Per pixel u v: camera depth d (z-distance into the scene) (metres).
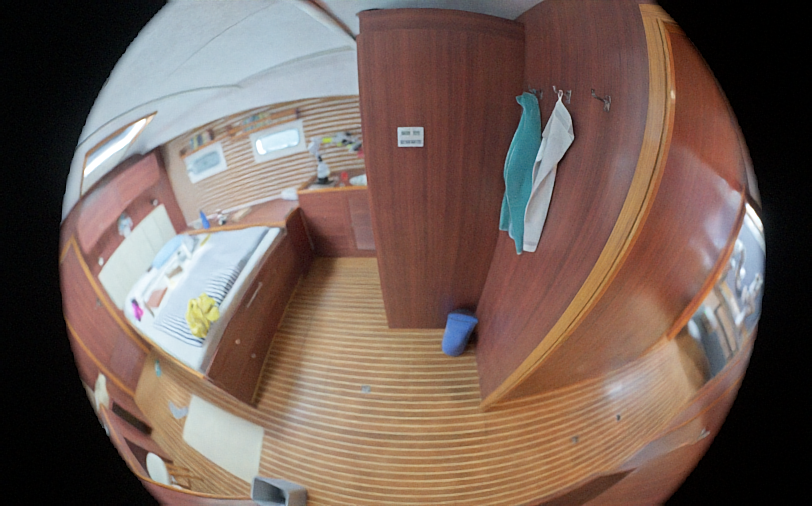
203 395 1.006
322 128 1.934
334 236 2.196
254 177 2.005
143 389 0.677
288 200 2.147
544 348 0.602
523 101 0.550
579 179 0.451
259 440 0.886
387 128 0.785
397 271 1.288
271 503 0.450
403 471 0.875
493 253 1.187
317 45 0.821
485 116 0.735
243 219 1.894
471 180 0.923
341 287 2.041
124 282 0.819
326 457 0.906
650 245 0.359
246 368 1.096
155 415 0.568
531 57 0.505
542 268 0.679
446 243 1.151
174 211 1.672
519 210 0.749
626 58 0.145
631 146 0.246
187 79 0.432
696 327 0.884
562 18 0.247
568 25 0.246
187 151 1.435
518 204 0.739
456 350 1.439
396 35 0.528
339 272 2.199
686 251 0.358
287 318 1.739
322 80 1.333
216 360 0.839
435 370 1.423
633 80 0.164
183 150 1.323
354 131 2.033
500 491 0.701
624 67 0.167
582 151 0.415
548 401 1.136
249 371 1.119
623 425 0.765
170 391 0.872
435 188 0.955
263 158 1.918
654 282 0.460
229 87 0.943
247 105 1.277
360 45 0.550
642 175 0.231
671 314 0.682
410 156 0.863
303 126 1.856
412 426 1.114
